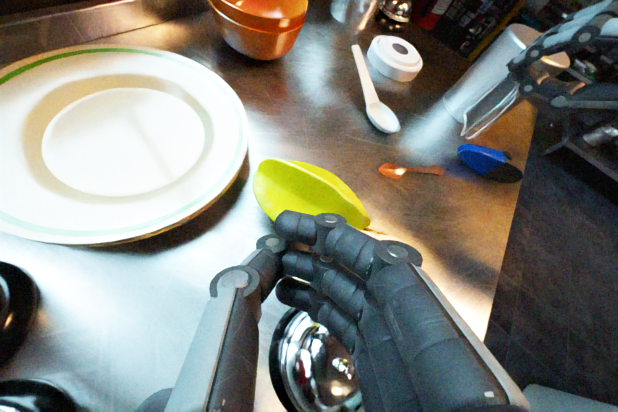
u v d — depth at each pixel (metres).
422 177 0.285
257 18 0.235
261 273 0.099
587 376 1.166
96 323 0.149
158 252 0.176
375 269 0.078
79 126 0.196
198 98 0.229
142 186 0.186
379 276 0.073
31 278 0.150
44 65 0.197
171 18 0.300
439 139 0.329
